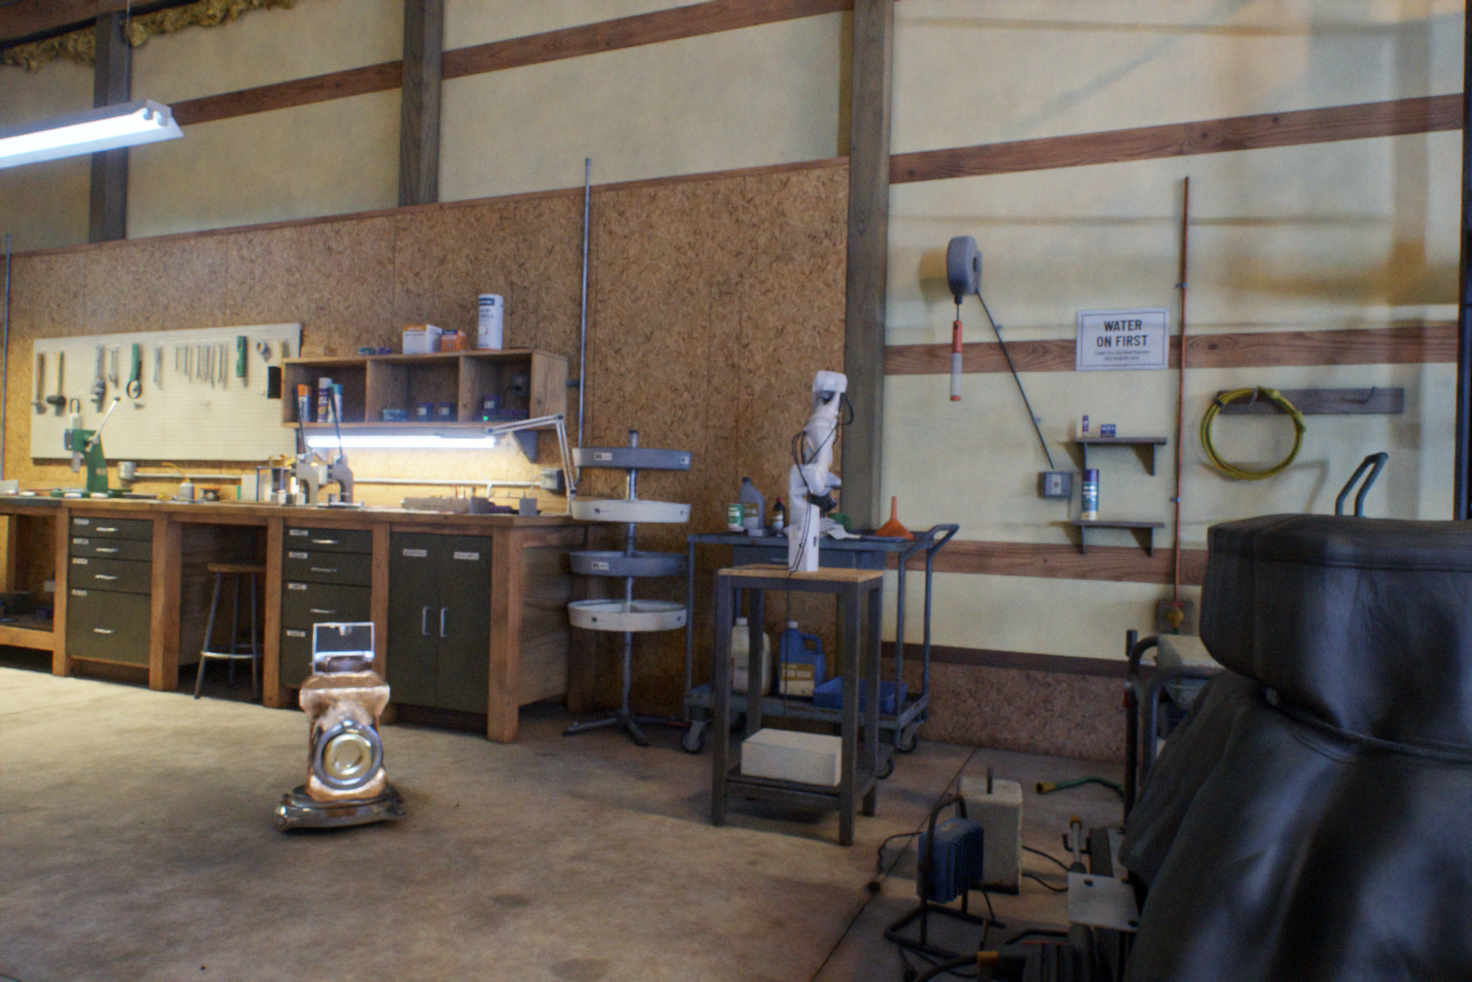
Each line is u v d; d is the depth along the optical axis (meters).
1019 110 4.042
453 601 4.030
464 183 5.124
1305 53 3.643
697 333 4.426
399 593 4.138
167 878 2.455
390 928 2.214
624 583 4.555
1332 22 3.610
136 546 4.766
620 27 4.768
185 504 4.600
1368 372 3.556
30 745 3.658
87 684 4.810
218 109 5.821
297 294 5.361
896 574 4.218
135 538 4.770
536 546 4.128
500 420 4.537
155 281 5.797
